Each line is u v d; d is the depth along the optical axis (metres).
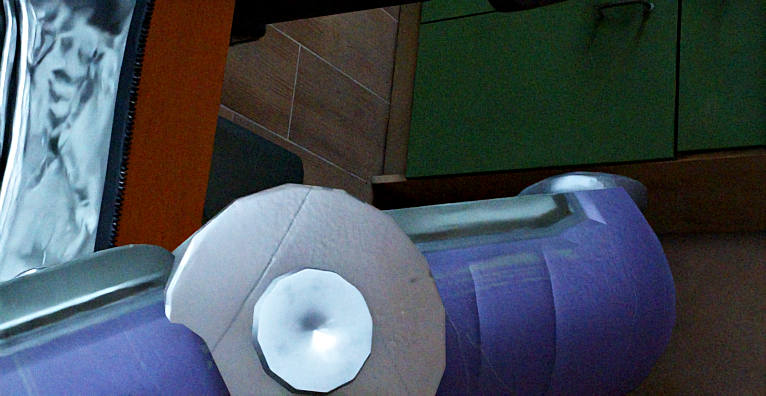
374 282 0.058
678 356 2.280
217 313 0.054
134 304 0.053
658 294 0.067
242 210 0.056
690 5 1.896
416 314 0.059
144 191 0.352
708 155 1.817
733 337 2.228
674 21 1.903
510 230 0.065
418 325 0.059
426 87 2.168
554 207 0.067
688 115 1.839
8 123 0.298
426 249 0.062
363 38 2.206
